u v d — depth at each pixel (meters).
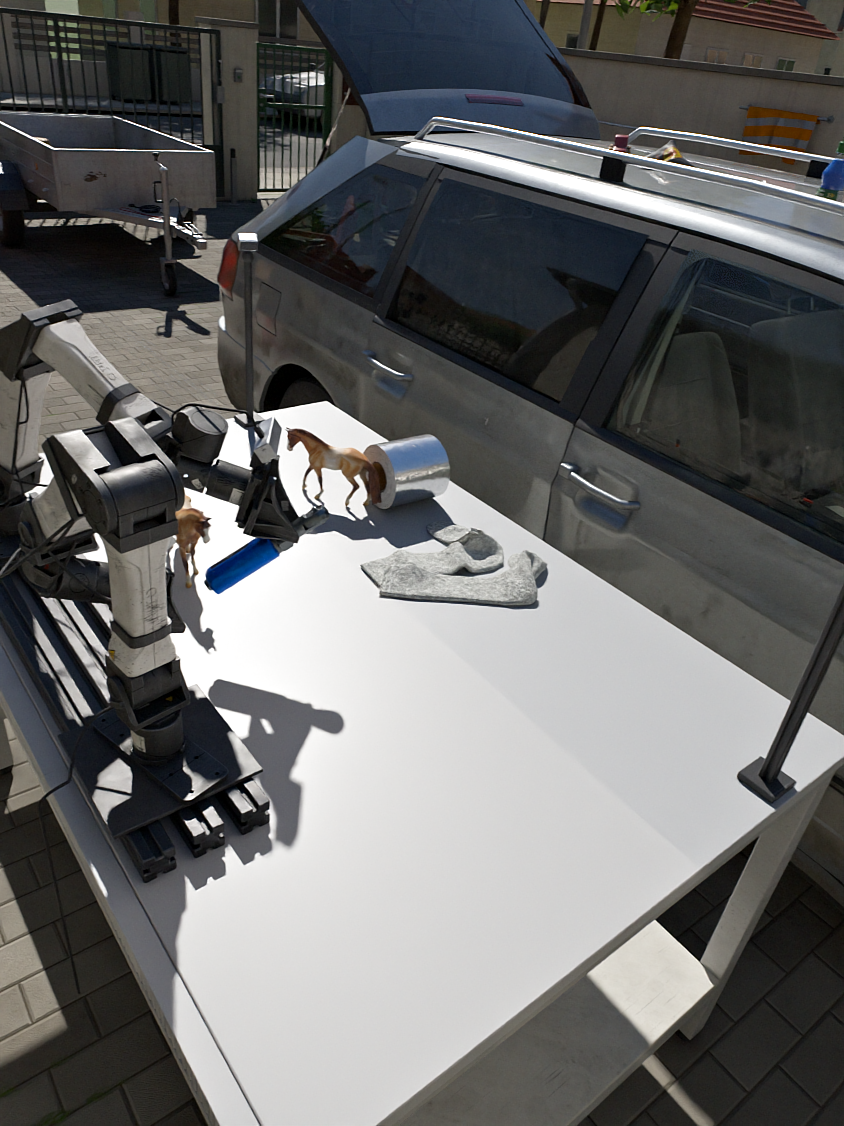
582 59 7.039
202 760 1.060
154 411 1.232
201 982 0.875
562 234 3.187
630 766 1.203
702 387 2.391
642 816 1.125
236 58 8.404
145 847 0.961
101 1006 1.665
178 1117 1.511
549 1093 1.384
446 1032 0.855
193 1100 1.537
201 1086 0.793
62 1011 1.649
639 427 2.171
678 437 2.343
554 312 3.260
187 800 1.005
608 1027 1.488
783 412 2.634
